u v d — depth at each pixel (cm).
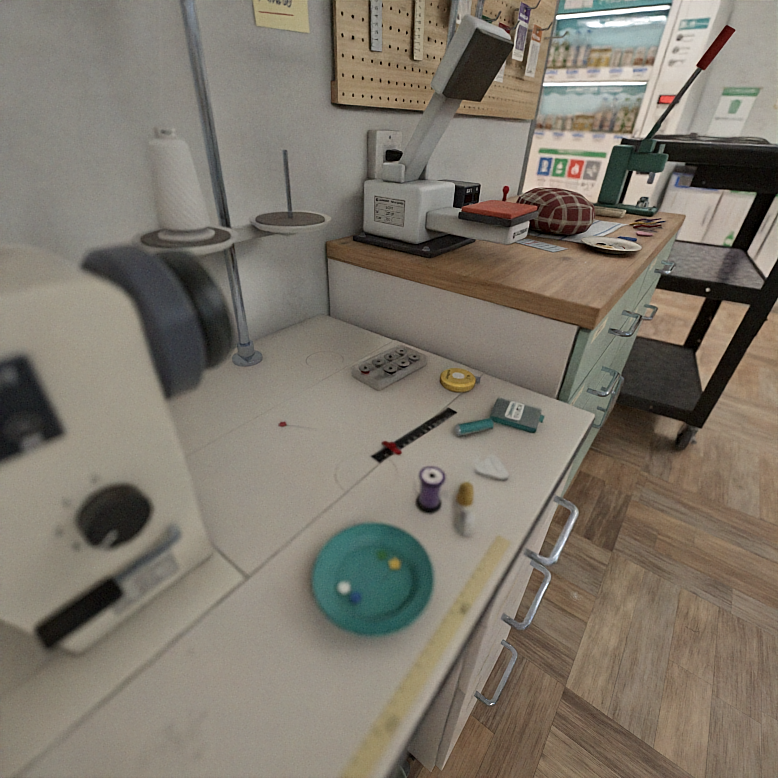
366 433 52.9
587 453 163.8
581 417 57.5
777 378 220.3
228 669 29.8
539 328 60.7
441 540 39.7
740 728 89.4
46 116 43.2
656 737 87.6
